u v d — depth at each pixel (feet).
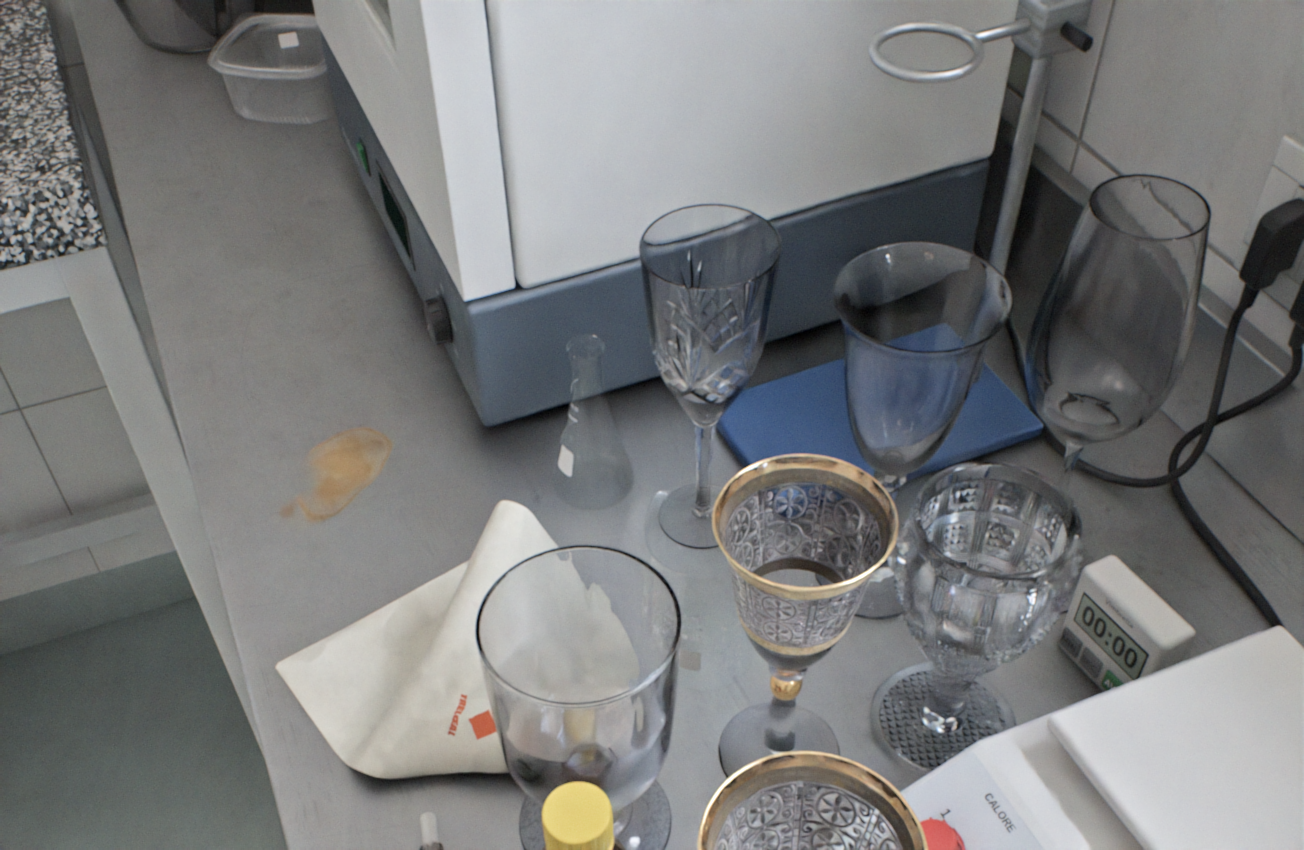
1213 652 1.974
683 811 2.227
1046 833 1.864
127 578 6.617
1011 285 3.187
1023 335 3.056
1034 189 3.055
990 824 1.905
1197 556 2.570
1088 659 2.345
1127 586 2.243
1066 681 2.380
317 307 3.244
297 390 3.031
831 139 2.677
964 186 2.908
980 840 1.900
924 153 2.799
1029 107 2.413
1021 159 2.487
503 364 2.735
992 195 3.219
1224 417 2.600
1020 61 3.064
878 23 2.533
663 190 2.598
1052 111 3.007
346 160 3.701
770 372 3.012
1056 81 2.964
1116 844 1.847
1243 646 1.978
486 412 2.807
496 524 2.284
